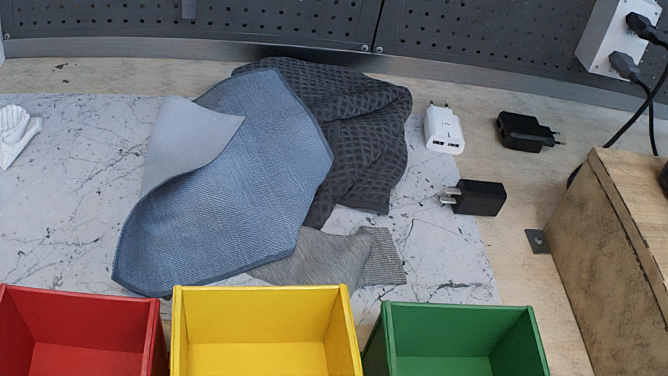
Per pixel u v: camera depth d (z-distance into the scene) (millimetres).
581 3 585
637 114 543
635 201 386
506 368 366
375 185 490
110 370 340
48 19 542
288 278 421
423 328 358
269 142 491
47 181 450
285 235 435
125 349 349
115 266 350
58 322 321
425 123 579
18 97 525
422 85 657
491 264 470
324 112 520
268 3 569
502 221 511
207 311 337
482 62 648
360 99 549
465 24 606
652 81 679
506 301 444
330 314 359
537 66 656
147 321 322
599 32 582
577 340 425
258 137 493
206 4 561
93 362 342
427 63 649
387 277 436
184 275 407
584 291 430
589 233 429
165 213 447
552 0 583
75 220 426
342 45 618
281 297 336
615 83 681
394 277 438
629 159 426
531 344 335
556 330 430
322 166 487
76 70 573
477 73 665
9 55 571
